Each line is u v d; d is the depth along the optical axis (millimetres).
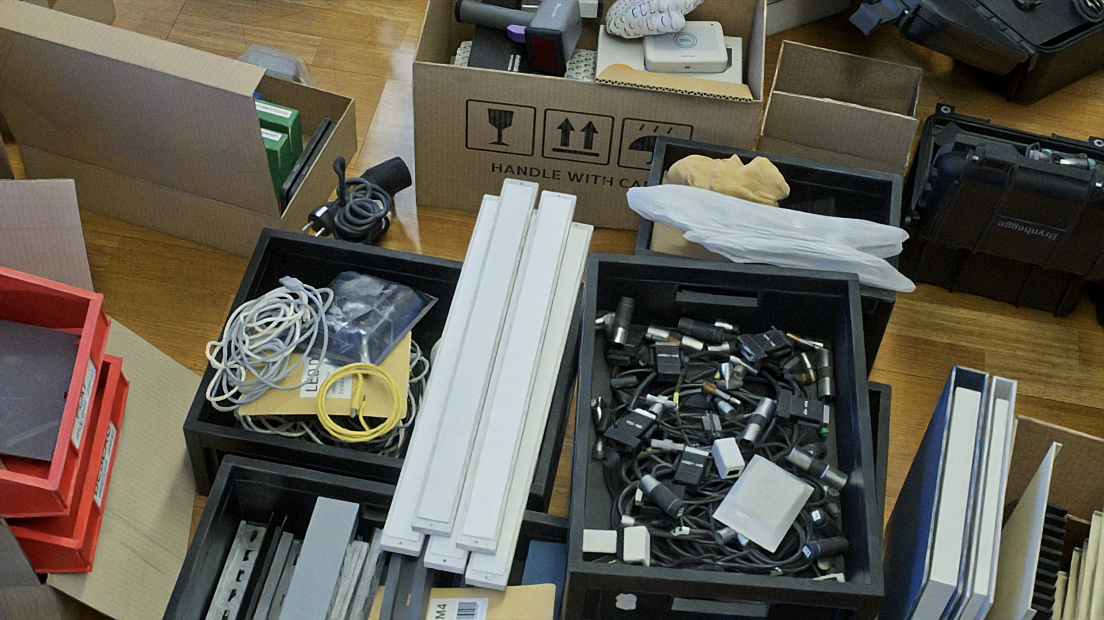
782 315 1763
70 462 1506
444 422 1676
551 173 2024
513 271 1816
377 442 1779
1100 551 1506
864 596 1470
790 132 1958
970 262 1996
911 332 2007
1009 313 2035
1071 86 2315
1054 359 1991
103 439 1614
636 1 2104
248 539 1723
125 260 2018
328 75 2252
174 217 2014
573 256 1850
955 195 1792
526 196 1888
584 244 1863
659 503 1563
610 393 1731
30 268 1739
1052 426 1656
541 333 1760
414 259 1854
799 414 1663
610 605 1532
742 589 1474
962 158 1753
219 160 1877
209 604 1671
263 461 1667
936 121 2073
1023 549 1488
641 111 1920
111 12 2286
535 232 1855
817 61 2104
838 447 1690
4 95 1919
